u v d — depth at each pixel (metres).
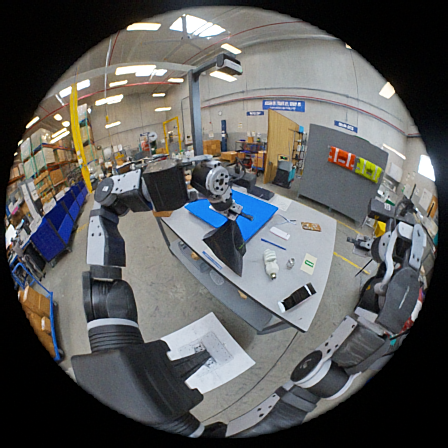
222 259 0.458
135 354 0.072
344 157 1.513
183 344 0.527
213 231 0.530
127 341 0.092
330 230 0.709
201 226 0.799
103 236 0.160
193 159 0.210
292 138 3.853
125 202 0.200
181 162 0.210
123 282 0.174
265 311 0.899
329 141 1.664
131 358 0.061
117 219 0.225
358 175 1.505
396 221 0.069
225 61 0.275
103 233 0.162
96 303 0.108
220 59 0.271
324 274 0.473
